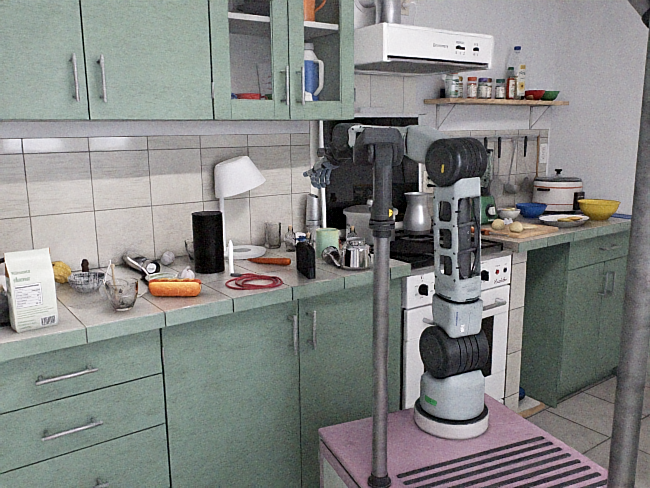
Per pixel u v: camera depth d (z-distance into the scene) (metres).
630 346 0.890
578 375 2.940
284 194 2.439
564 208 3.154
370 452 1.378
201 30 1.803
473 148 1.353
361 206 2.452
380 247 1.147
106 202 2.019
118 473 1.586
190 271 1.826
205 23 1.807
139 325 1.512
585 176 3.323
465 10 2.906
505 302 2.372
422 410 1.491
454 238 1.369
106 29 1.643
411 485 1.249
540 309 2.886
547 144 3.445
